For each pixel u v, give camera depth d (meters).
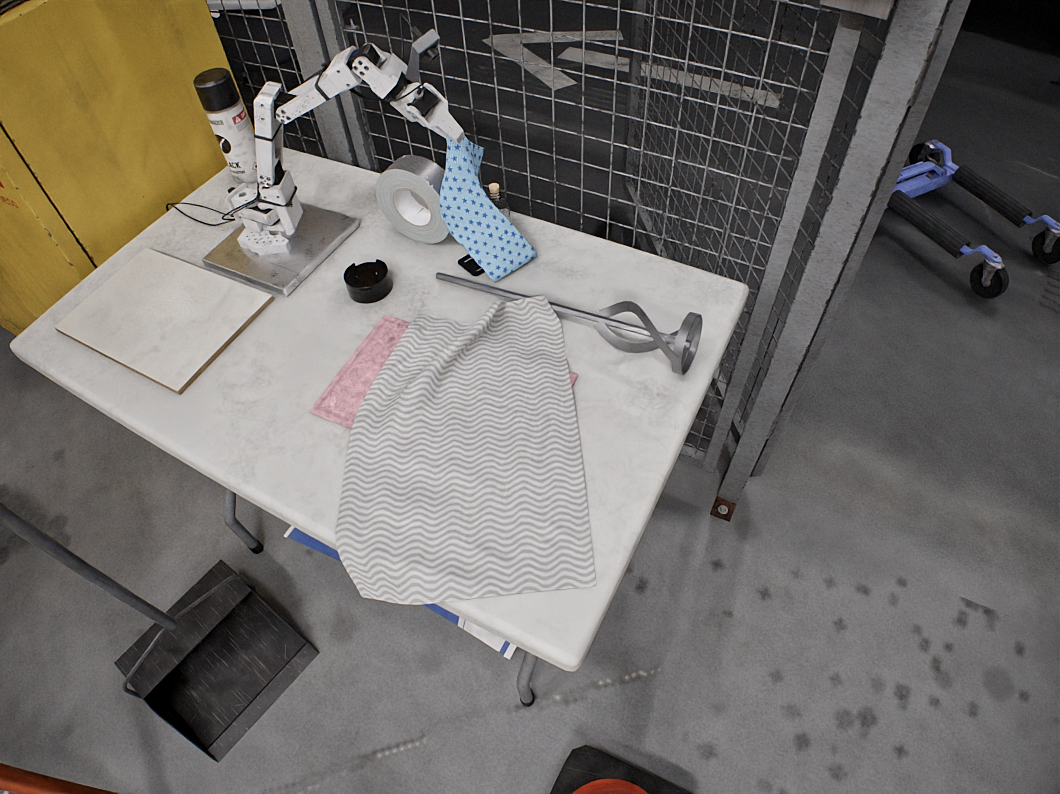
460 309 0.899
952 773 1.142
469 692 1.265
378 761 1.180
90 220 0.979
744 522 1.495
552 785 1.157
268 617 1.351
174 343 0.853
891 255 2.087
